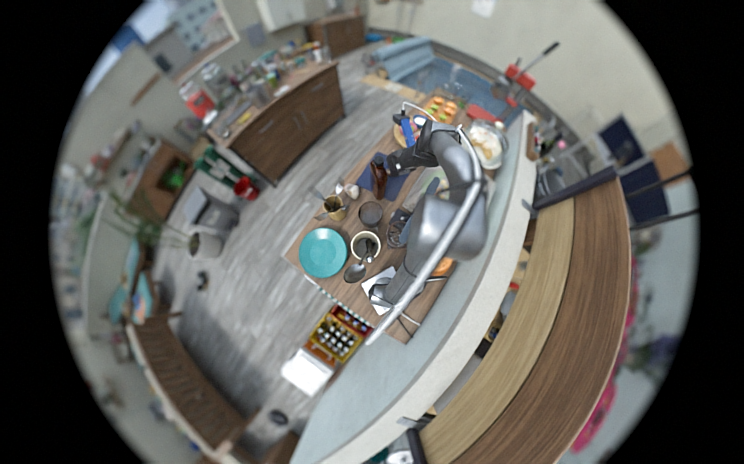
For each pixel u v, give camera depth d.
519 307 0.314
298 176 1.532
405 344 0.510
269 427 0.844
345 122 1.720
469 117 0.789
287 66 0.968
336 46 1.980
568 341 0.138
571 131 1.725
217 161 1.008
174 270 1.235
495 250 0.396
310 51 0.924
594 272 0.149
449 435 0.187
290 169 1.554
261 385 1.007
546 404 0.094
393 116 0.414
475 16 1.175
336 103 1.423
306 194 1.483
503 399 0.174
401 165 0.453
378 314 0.537
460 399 0.262
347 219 0.618
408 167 0.437
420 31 2.052
